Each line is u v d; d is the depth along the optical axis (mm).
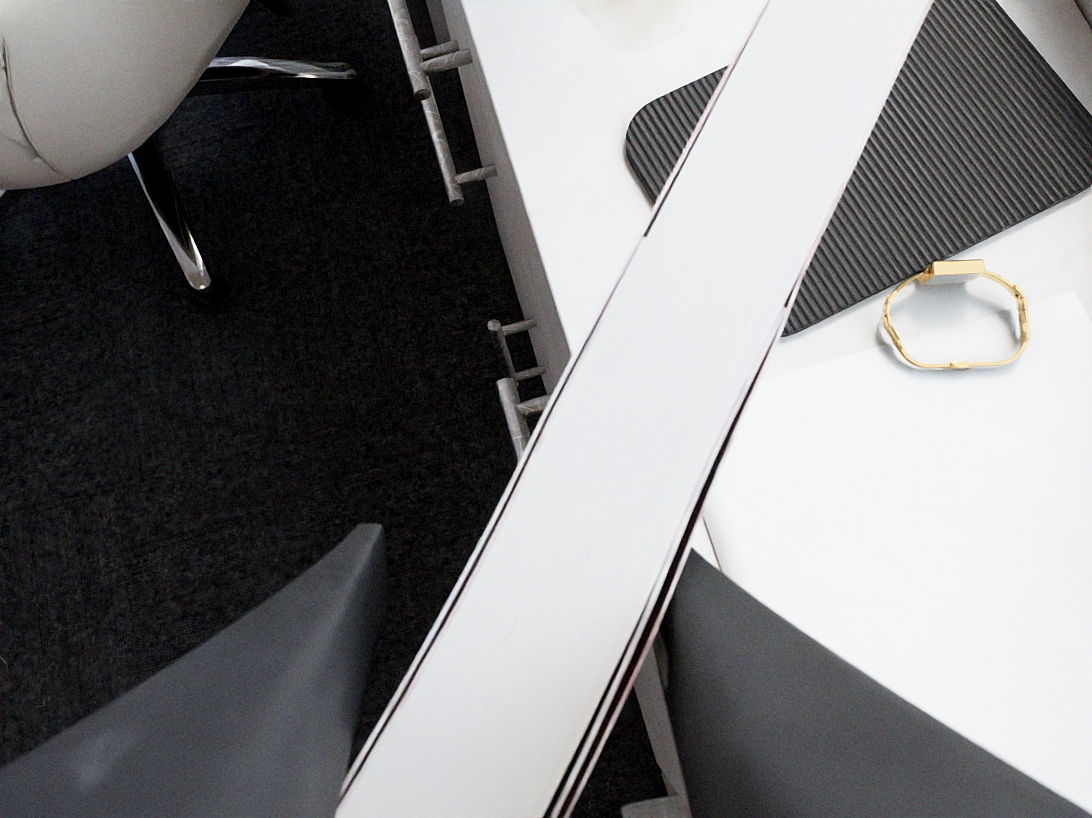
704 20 496
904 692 385
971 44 474
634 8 502
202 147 1497
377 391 1345
